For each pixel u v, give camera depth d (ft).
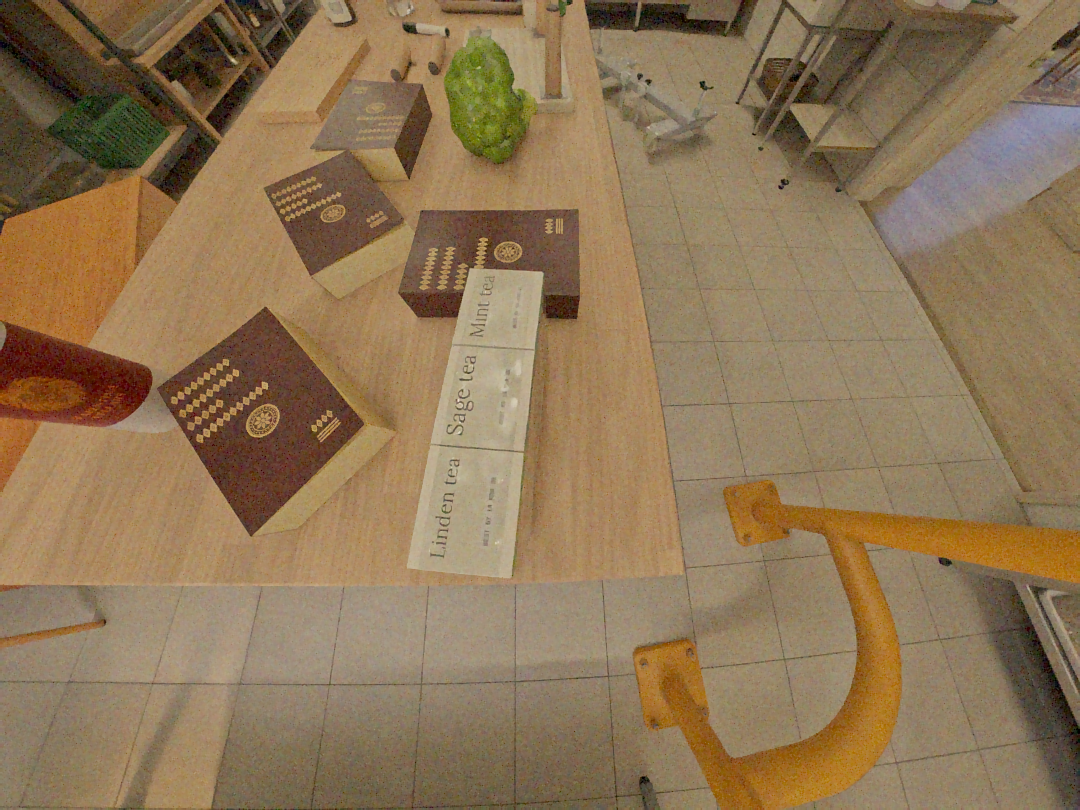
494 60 1.121
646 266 4.859
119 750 2.566
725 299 4.654
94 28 3.975
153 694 2.734
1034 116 7.350
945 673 2.911
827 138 4.953
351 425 0.821
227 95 6.809
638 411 1.036
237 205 1.394
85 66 4.939
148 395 0.868
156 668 2.813
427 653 2.951
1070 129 7.178
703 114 5.802
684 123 5.547
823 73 6.046
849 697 1.997
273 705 2.744
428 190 1.434
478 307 0.694
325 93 1.672
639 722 2.771
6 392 0.620
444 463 0.566
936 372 4.264
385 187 1.442
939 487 3.636
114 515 0.873
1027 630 3.051
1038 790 2.555
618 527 0.901
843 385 4.151
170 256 1.269
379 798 2.520
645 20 8.664
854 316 4.606
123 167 4.749
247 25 6.288
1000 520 3.489
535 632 3.046
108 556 0.830
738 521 3.377
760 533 3.328
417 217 1.363
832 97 5.655
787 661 2.960
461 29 2.144
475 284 0.719
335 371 0.996
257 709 2.727
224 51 6.119
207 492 0.907
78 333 2.004
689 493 3.587
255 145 1.578
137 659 2.833
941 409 4.042
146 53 4.606
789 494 3.591
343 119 1.394
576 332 1.145
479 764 2.632
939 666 2.934
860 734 1.815
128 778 2.497
